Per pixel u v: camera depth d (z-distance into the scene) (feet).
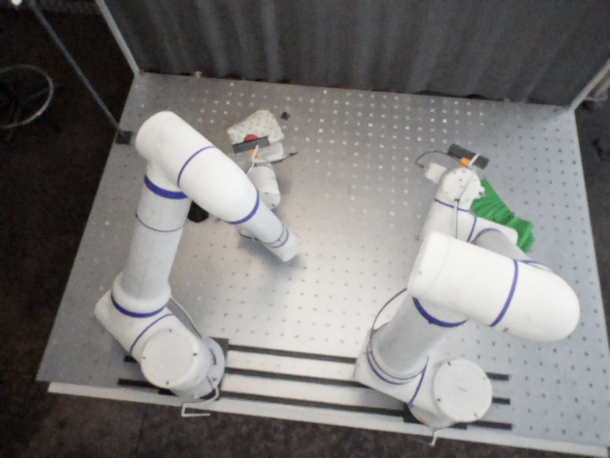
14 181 9.262
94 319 5.186
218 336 5.100
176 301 5.260
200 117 6.267
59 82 10.244
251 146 4.921
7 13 11.071
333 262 5.432
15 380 7.757
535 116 6.235
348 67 6.073
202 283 5.349
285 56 6.097
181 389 4.376
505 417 4.757
